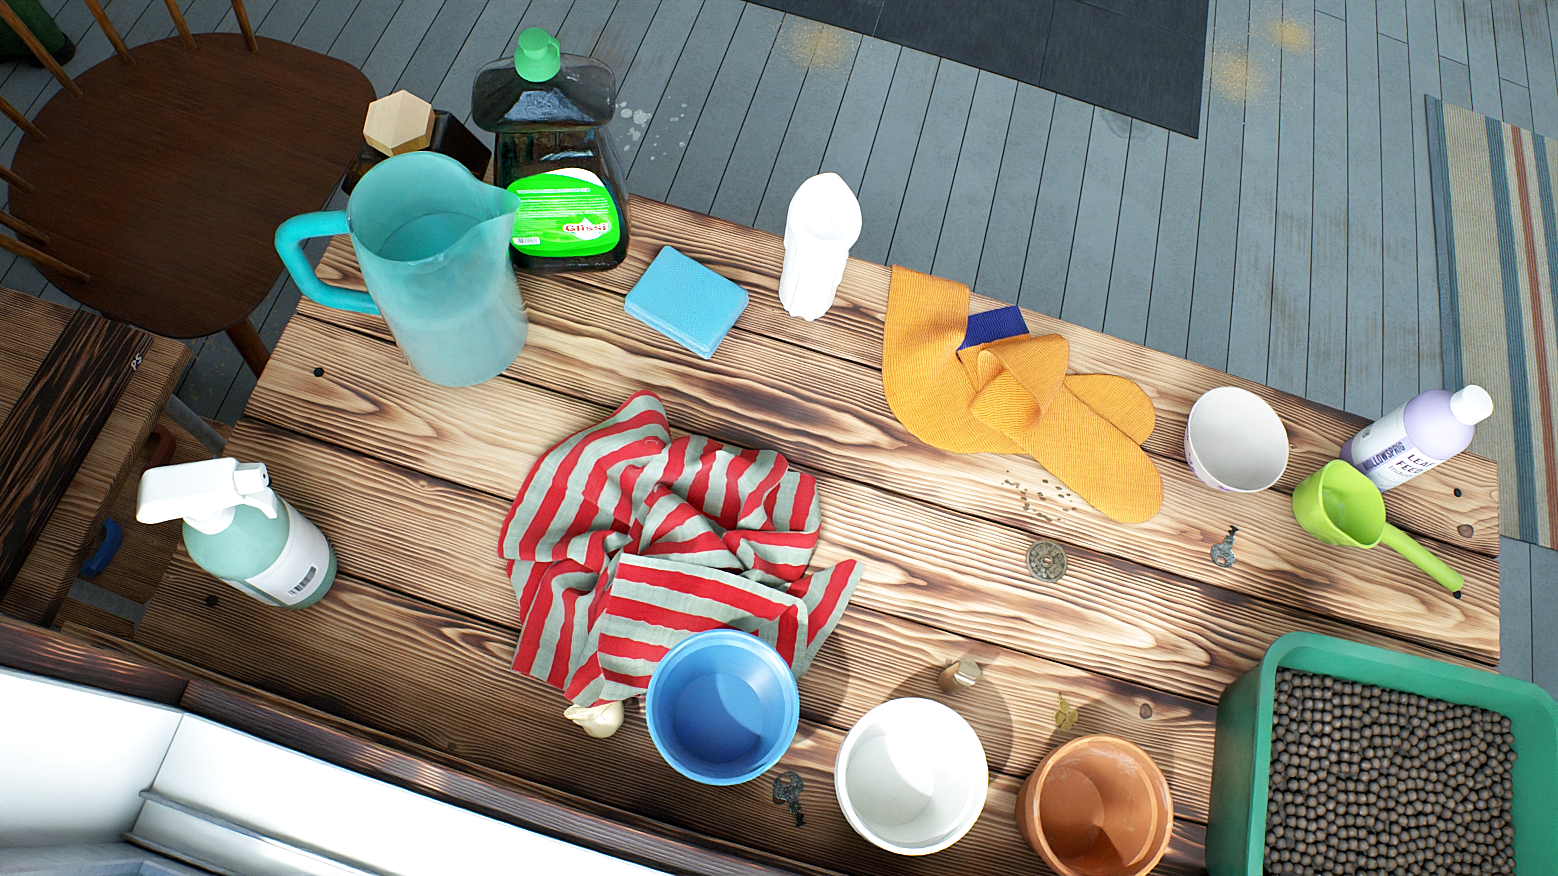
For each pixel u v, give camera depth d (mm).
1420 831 721
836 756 767
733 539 789
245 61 1419
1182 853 764
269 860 553
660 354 879
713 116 2032
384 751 595
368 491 804
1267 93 2242
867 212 1983
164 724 560
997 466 873
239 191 1335
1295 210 2117
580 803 651
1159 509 875
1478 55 2397
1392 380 1979
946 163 2051
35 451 921
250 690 652
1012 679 804
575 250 867
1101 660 818
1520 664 1771
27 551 896
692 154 1991
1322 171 2171
